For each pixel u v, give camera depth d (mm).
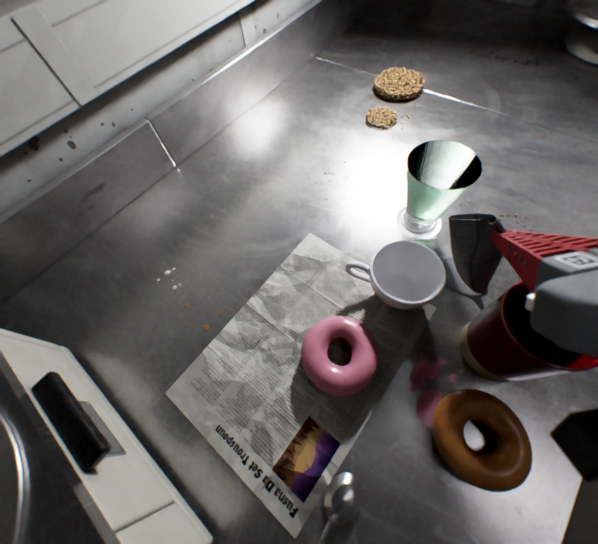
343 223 459
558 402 314
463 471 274
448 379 336
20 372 272
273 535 285
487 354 294
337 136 561
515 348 251
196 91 518
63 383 265
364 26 761
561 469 287
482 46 661
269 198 501
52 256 471
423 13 763
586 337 154
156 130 498
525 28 679
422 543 271
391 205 467
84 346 402
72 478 213
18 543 194
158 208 516
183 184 540
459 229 301
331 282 410
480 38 678
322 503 293
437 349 353
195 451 327
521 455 273
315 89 645
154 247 474
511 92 572
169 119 506
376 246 433
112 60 376
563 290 160
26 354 304
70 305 437
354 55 697
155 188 542
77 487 210
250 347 377
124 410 356
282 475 307
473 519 276
